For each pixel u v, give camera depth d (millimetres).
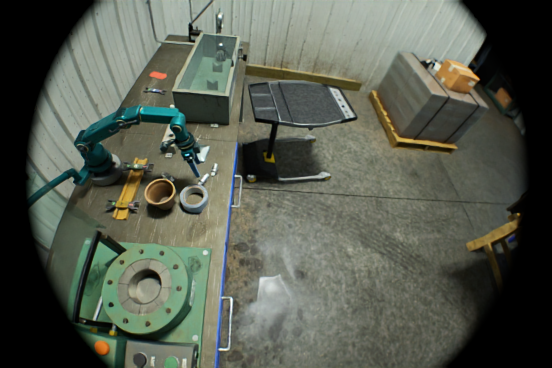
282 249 1747
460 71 2069
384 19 2446
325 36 2650
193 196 945
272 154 2165
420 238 2009
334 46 2755
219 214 919
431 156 2734
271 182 2092
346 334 1464
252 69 2981
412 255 1895
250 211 1887
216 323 697
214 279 775
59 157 798
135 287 615
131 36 1240
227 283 1541
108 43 1024
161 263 623
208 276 765
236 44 1390
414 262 1859
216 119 1186
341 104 1750
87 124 966
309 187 2133
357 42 2688
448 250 1981
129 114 690
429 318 1593
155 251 635
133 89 1272
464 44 2599
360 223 1999
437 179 2510
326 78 3114
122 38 1139
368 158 2498
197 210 889
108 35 1003
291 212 1947
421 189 2370
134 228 823
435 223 2138
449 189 2453
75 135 887
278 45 2739
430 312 1622
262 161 2035
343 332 1469
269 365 1293
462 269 1884
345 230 1934
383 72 3044
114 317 515
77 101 869
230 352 1301
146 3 1293
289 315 1486
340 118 1646
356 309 1572
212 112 1146
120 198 859
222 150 1114
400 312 1598
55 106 718
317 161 2342
